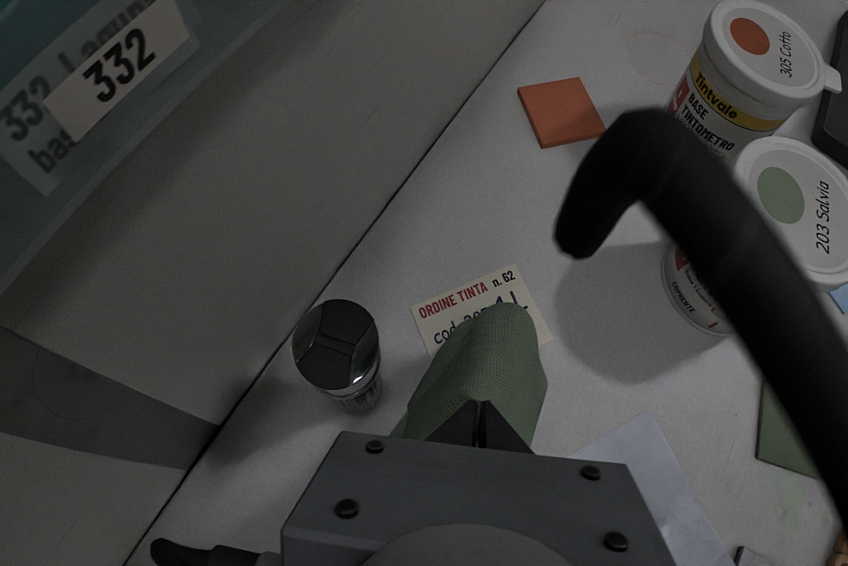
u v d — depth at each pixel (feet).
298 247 1.098
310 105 0.863
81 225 0.549
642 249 1.434
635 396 1.259
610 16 1.847
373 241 1.399
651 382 1.276
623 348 1.310
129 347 0.739
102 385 0.714
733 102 1.260
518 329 0.997
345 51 0.873
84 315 0.620
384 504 0.404
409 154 1.428
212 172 0.722
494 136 1.572
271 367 1.242
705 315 1.265
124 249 0.634
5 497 0.610
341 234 1.277
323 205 1.104
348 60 0.897
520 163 1.535
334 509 0.392
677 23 1.863
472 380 0.812
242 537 1.081
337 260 1.342
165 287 0.752
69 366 0.630
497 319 1.008
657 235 1.457
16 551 0.673
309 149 0.935
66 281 0.566
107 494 0.864
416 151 1.468
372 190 1.315
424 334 1.292
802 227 0.993
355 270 1.361
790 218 1.000
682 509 1.146
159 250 0.699
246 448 1.160
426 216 1.441
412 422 1.112
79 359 0.647
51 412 0.634
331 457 0.469
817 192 1.035
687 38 1.830
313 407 1.208
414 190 1.475
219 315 0.940
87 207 0.545
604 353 1.301
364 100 1.029
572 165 1.542
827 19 1.994
